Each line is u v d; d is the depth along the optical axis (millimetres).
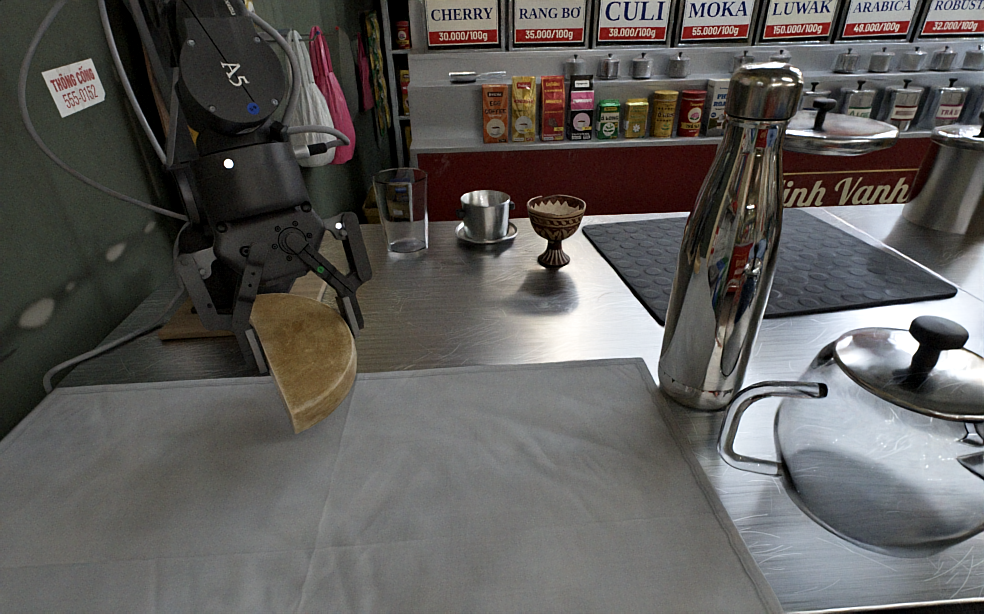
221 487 375
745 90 324
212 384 475
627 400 449
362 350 520
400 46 3186
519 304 594
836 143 600
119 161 736
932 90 1901
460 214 725
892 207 843
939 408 272
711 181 361
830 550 326
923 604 297
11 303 552
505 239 729
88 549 333
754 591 301
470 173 1865
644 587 305
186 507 360
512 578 312
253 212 377
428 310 585
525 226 797
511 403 448
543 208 690
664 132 1864
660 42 1937
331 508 358
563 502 359
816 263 662
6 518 355
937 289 600
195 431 424
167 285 647
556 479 376
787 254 687
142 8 530
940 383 286
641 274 644
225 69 317
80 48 670
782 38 1957
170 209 857
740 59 1895
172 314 586
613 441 408
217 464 393
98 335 678
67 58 647
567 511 353
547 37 1897
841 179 1969
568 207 686
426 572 316
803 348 512
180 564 323
